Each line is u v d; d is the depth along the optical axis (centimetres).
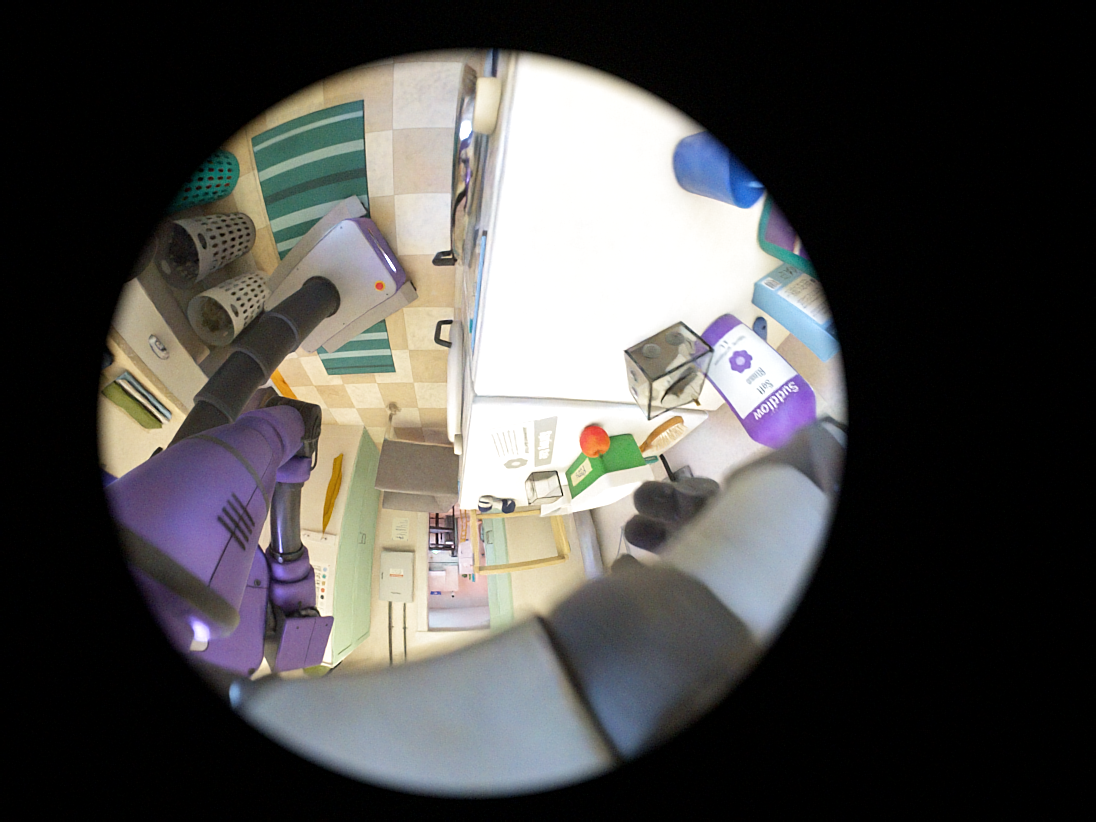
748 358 12.3
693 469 46.5
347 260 58.5
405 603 165.8
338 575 112.1
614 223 11.0
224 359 56.8
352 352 123.8
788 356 15.8
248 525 10.5
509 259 14.7
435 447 170.5
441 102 25.0
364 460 187.8
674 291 14.9
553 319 19.6
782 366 8.4
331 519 134.6
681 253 11.3
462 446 55.5
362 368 135.9
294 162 31.0
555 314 19.1
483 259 17.8
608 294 16.7
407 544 208.6
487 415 32.7
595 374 26.1
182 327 41.4
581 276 15.5
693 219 8.2
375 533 210.9
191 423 21.3
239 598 6.8
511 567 72.7
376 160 42.0
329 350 102.0
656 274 13.9
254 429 17.3
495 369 25.2
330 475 156.5
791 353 14.9
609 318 19.0
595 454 35.5
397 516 227.0
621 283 15.5
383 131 32.1
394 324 112.3
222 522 7.8
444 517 578.8
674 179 6.1
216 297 42.6
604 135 5.2
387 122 29.1
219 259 37.5
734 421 32.9
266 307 63.7
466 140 13.1
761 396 11.0
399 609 163.1
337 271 61.1
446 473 159.4
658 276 14.0
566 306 18.3
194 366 36.6
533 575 93.1
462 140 13.2
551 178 8.9
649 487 9.3
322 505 139.5
